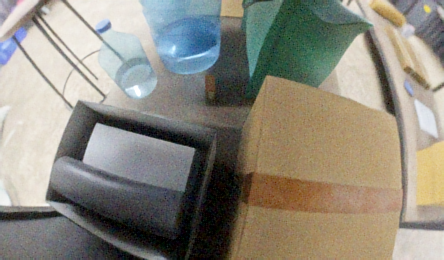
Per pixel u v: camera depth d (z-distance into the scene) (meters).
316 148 0.243
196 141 0.431
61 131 0.805
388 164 0.230
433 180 0.388
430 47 1.552
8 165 0.683
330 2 0.317
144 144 0.353
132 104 0.596
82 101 0.330
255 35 0.456
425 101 0.703
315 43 0.325
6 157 0.703
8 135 0.771
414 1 0.780
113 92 0.615
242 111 0.591
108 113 0.374
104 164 0.334
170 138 0.475
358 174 0.226
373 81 0.991
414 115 0.650
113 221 0.322
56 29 1.225
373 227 0.190
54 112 0.851
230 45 0.705
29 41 1.220
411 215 0.440
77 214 0.266
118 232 0.277
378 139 0.249
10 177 0.654
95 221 0.278
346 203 0.208
